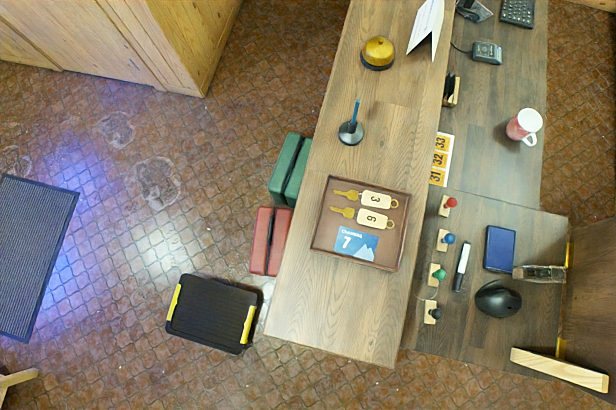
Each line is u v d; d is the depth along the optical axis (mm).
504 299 779
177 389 1622
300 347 1661
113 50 1700
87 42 1676
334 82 784
